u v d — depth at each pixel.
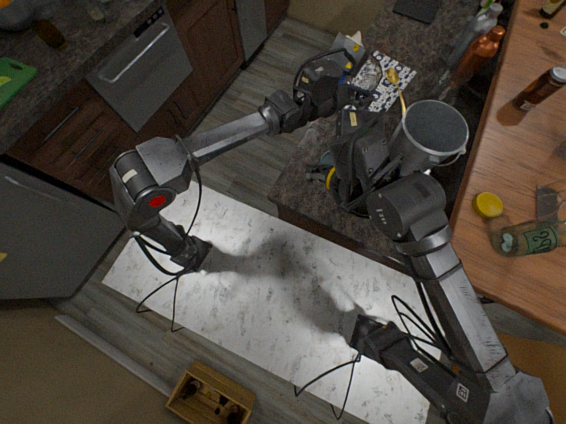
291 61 2.218
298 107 0.411
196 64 1.590
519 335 1.492
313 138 0.861
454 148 0.685
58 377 1.025
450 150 0.705
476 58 0.810
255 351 0.629
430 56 1.009
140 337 1.449
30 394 0.886
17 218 1.005
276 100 0.409
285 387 1.380
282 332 0.646
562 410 0.860
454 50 0.942
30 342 1.124
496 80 0.775
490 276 0.560
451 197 0.795
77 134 1.118
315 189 0.795
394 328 0.524
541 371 0.998
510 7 1.132
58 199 1.080
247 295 0.675
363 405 0.595
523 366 1.075
